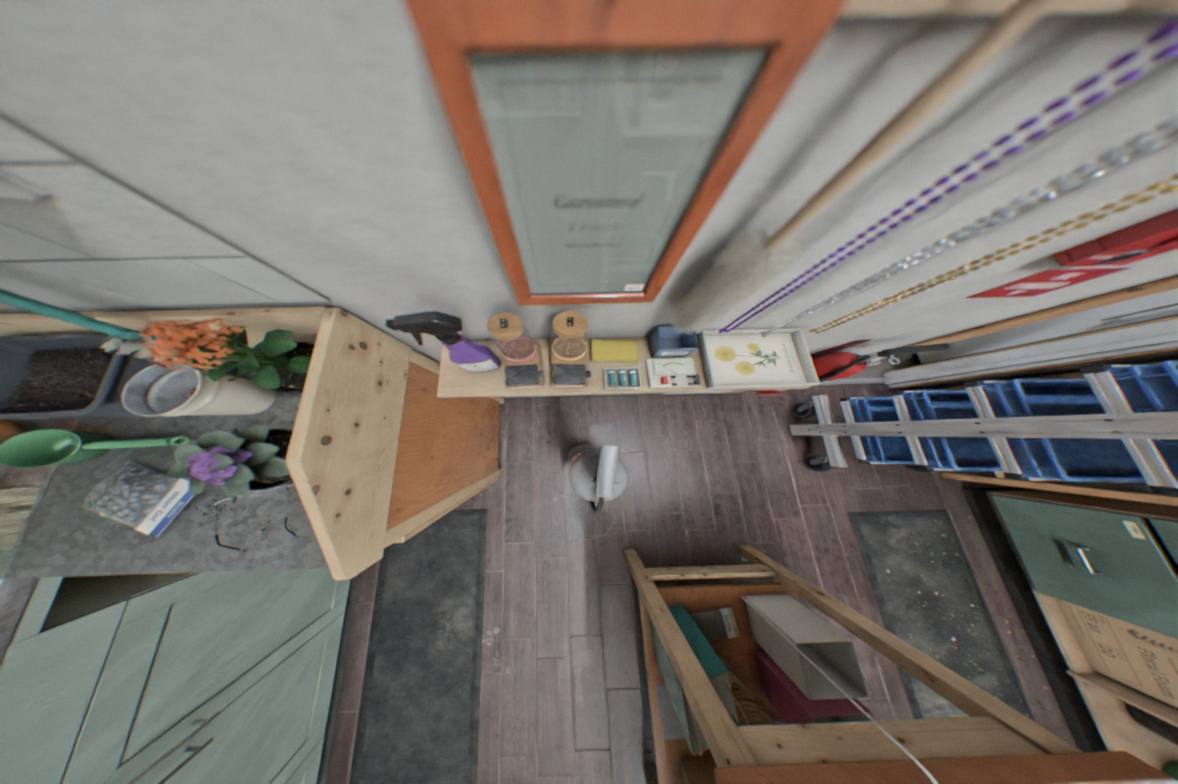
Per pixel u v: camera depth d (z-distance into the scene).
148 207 0.221
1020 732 0.459
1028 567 1.092
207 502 0.459
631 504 1.280
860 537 1.238
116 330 0.350
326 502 0.361
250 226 0.250
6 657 0.427
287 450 0.379
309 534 0.445
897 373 1.414
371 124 0.171
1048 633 1.081
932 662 0.596
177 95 0.154
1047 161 0.208
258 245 0.274
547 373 0.540
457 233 0.265
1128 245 0.282
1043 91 0.163
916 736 0.463
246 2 0.122
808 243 0.294
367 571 1.196
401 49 0.138
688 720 0.715
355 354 0.423
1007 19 0.109
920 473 1.326
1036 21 0.135
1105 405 0.584
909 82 0.157
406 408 0.554
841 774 0.392
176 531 0.445
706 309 0.330
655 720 0.863
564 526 1.253
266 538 0.443
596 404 1.424
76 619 0.489
